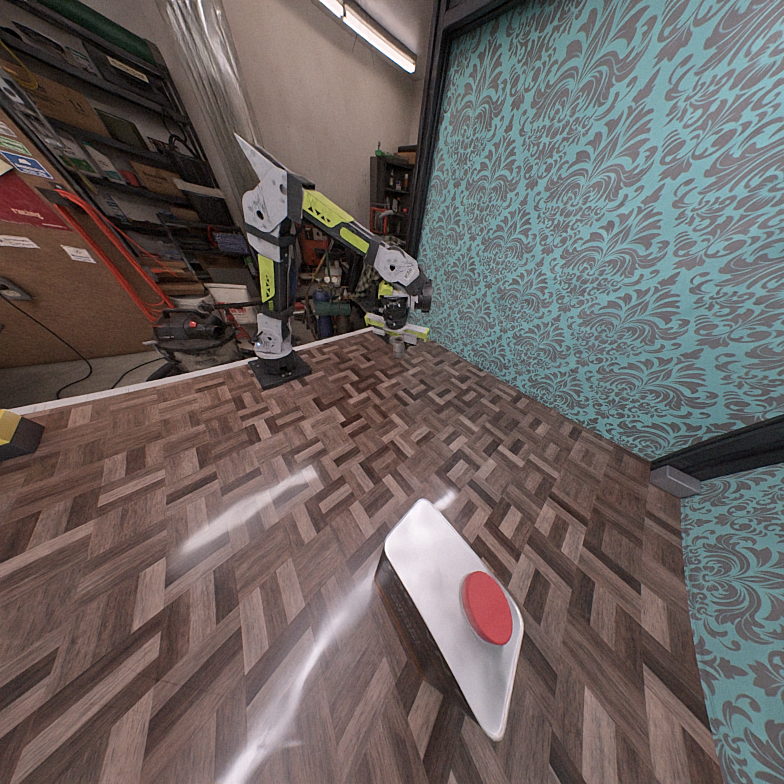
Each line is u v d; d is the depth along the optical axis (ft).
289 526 1.166
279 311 1.616
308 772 0.779
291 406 1.796
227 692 0.849
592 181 1.499
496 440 1.753
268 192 1.178
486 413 1.982
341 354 2.478
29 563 1.075
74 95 7.991
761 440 1.378
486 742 0.839
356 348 2.615
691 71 1.260
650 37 1.309
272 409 1.751
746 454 1.446
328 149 12.480
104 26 7.944
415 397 2.046
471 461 1.576
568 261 1.676
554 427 1.942
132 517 1.174
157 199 10.095
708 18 1.227
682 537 1.401
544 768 0.837
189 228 10.072
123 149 8.508
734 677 0.989
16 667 0.910
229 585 1.007
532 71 1.579
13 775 0.805
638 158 1.380
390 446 1.598
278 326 1.715
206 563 1.054
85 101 8.084
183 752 0.797
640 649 1.048
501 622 0.527
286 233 1.444
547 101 1.557
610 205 1.476
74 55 8.184
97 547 1.099
